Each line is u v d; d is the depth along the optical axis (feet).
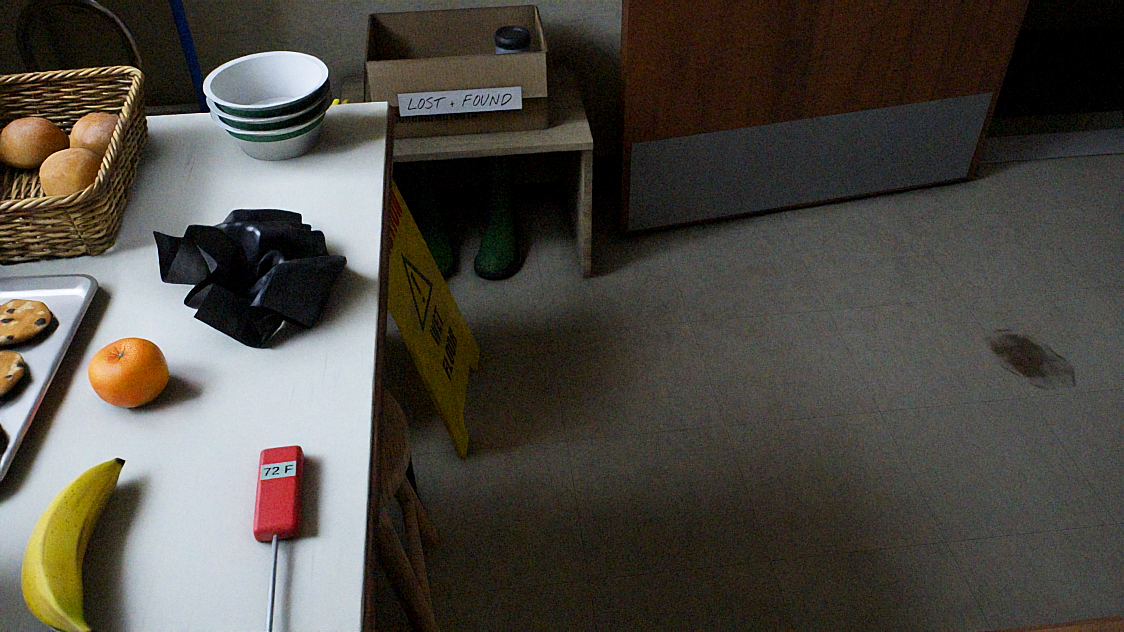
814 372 6.247
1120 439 5.779
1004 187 7.914
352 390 2.737
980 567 5.093
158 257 3.035
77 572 2.166
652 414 5.971
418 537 4.634
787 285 6.945
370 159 3.708
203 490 2.462
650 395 6.099
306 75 3.788
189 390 2.743
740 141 7.080
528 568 5.112
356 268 3.177
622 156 6.908
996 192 7.857
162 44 6.689
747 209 7.522
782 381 6.186
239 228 3.064
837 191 7.646
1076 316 6.654
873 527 5.298
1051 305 6.747
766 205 7.547
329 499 2.437
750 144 7.121
